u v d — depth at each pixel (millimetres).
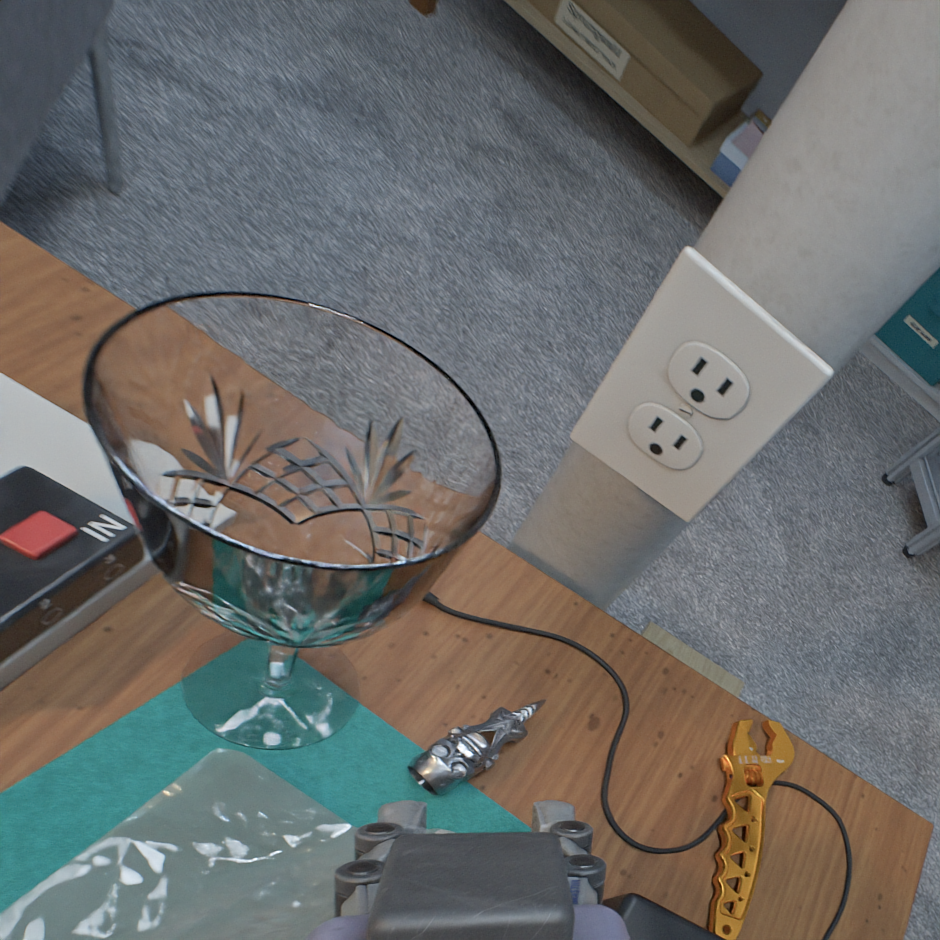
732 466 333
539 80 1957
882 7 239
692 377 301
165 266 1240
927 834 501
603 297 1787
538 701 363
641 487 360
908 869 480
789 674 1668
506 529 1409
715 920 383
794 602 1761
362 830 215
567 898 130
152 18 1398
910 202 273
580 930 155
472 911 122
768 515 1822
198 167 1337
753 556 1742
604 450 349
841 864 452
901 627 1943
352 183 1509
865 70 249
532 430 1528
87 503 271
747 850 410
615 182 1974
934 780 1798
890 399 2325
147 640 301
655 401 317
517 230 1713
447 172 1661
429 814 332
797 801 451
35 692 276
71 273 337
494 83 1856
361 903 179
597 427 339
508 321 1599
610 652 418
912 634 1958
